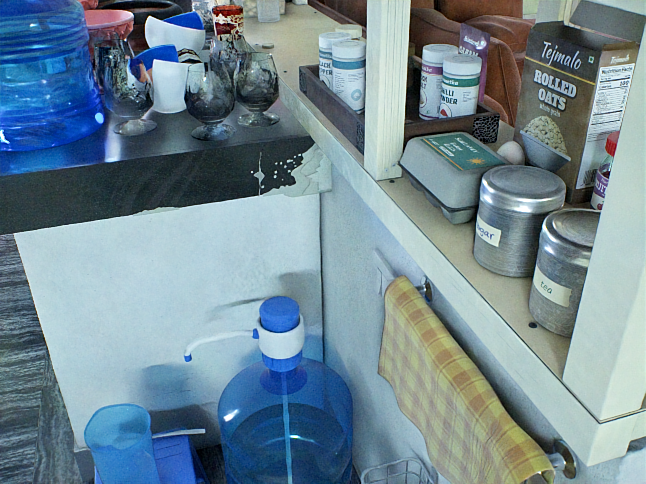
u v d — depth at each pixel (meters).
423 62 1.049
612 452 0.526
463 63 0.957
